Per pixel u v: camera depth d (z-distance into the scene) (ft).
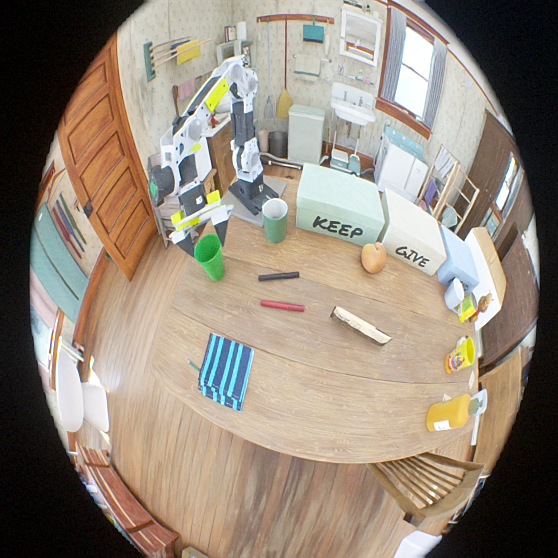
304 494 2.402
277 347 1.484
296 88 5.466
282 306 1.602
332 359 1.436
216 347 1.435
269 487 2.490
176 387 1.267
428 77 2.453
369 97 4.668
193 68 3.062
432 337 1.452
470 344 0.994
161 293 4.393
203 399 1.254
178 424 2.935
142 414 2.814
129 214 3.894
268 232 1.844
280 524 1.992
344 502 2.199
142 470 1.996
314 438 1.148
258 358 1.440
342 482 2.474
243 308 1.631
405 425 1.094
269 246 1.937
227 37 3.003
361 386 1.319
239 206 2.161
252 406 1.263
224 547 1.400
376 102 4.708
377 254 1.614
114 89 1.260
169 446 2.619
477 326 2.363
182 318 1.562
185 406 3.164
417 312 1.597
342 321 1.495
